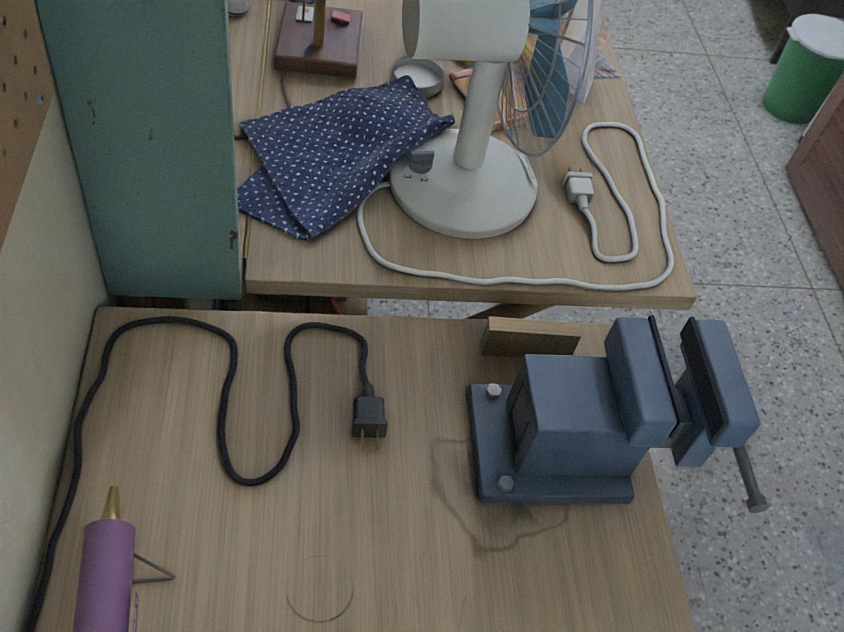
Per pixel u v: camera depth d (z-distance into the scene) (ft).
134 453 2.242
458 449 2.369
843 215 7.039
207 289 2.671
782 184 7.841
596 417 2.142
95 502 2.145
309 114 3.140
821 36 7.800
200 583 2.051
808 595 5.333
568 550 2.220
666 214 3.081
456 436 2.394
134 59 1.991
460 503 2.267
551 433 2.113
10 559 1.845
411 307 6.397
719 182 7.746
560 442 2.152
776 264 7.167
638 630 2.110
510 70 2.589
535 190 3.008
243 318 2.560
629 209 3.045
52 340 2.112
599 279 2.839
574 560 2.205
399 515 2.225
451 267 2.791
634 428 2.052
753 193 7.709
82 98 2.070
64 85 2.037
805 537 5.587
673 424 2.019
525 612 2.104
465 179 2.886
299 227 2.800
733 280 6.986
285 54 3.278
